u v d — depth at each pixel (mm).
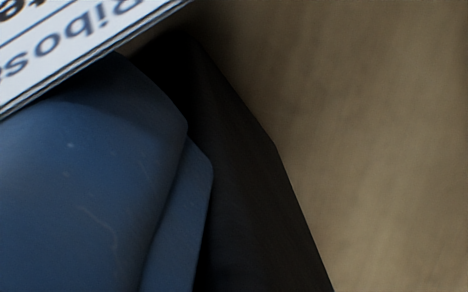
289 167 96
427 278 104
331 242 100
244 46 91
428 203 100
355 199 99
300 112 94
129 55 90
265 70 92
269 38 91
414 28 93
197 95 73
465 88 96
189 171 55
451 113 97
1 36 53
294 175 97
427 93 95
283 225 66
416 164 98
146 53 87
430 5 92
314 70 93
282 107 94
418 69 94
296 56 92
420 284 104
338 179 98
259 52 91
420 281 104
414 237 101
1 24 54
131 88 55
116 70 55
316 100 94
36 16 53
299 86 93
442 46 94
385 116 96
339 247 101
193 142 60
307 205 98
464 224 102
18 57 50
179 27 89
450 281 104
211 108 71
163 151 51
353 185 98
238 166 64
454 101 96
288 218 71
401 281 103
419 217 101
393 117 96
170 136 54
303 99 94
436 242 102
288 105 94
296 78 93
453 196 100
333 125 95
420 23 93
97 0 50
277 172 82
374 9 91
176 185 52
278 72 92
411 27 93
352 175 98
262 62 92
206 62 84
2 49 52
